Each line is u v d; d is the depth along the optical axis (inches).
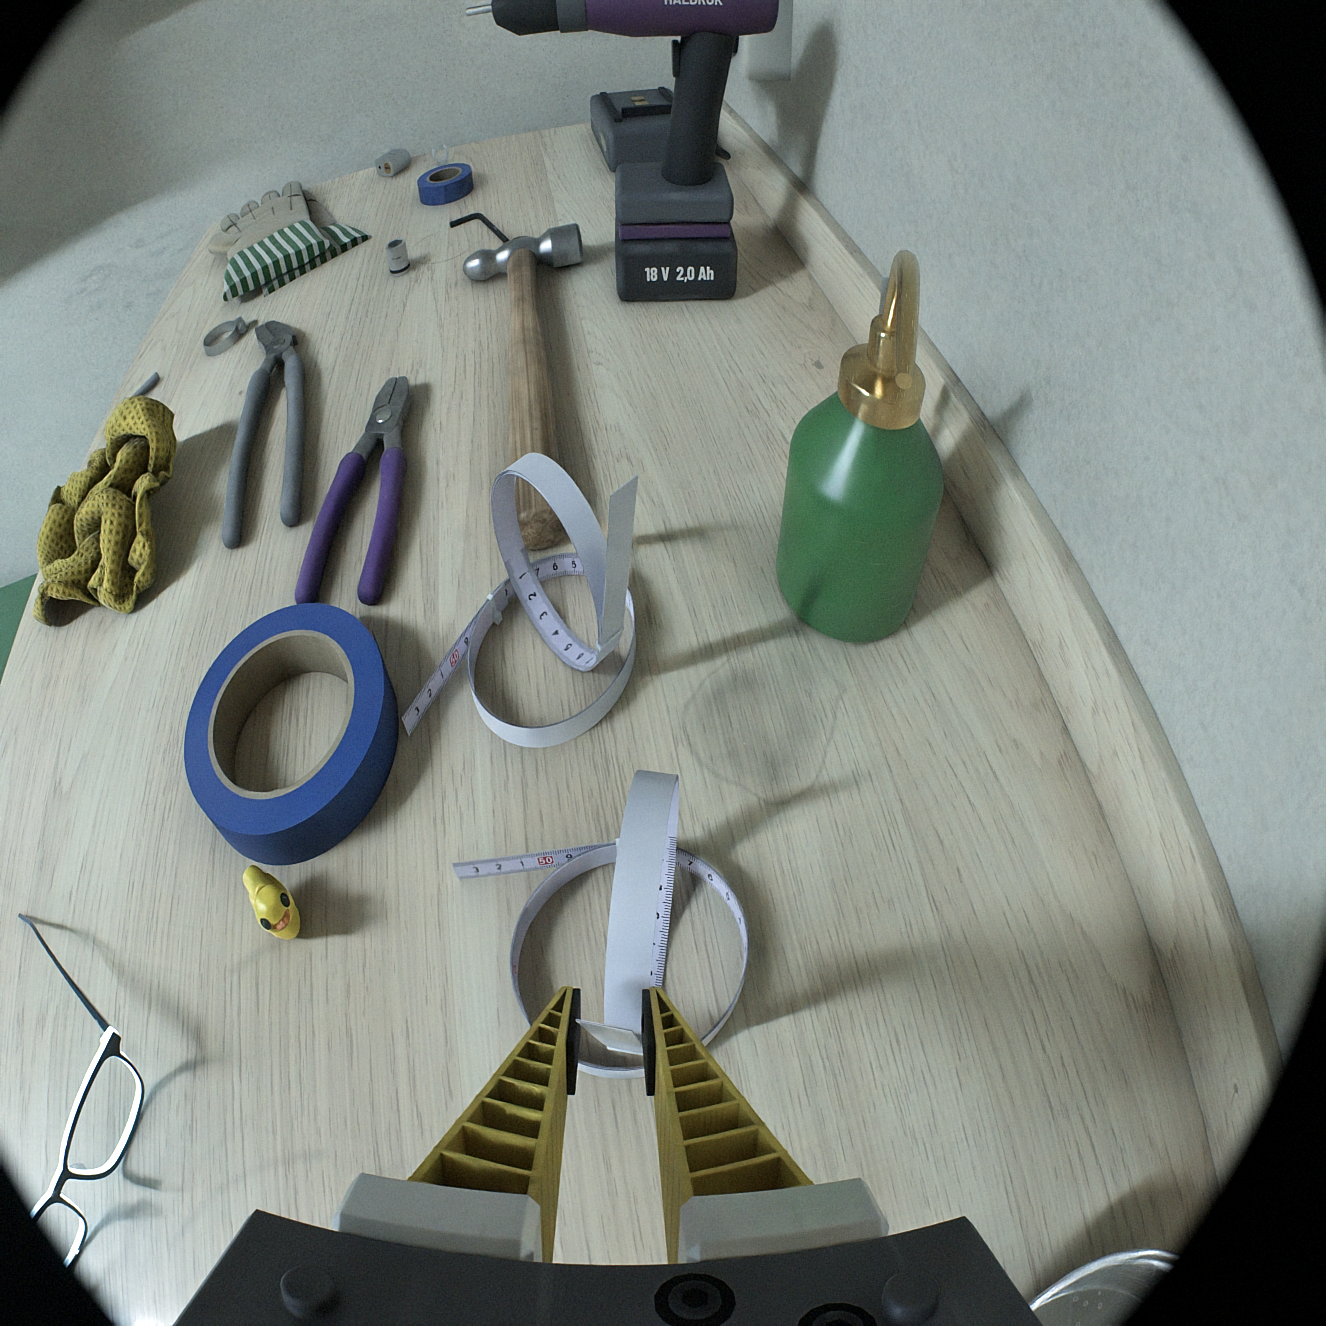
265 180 32.61
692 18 15.80
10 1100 8.70
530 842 12.06
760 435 17.59
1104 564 11.43
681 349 19.86
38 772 12.97
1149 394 9.41
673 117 18.42
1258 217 6.00
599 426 18.04
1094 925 10.30
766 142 24.82
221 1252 7.99
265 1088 9.64
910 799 12.05
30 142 25.31
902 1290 2.05
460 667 14.14
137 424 16.47
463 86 32.16
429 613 14.94
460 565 15.65
